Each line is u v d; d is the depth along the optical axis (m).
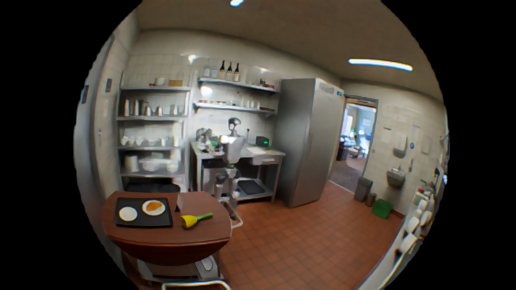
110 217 0.598
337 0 0.801
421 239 0.405
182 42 1.854
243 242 1.740
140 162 1.987
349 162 6.153
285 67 2.818
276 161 2.502
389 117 2.600
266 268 1.374
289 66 2.852
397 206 2.323
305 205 2.771
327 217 2.428
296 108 2.518
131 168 1.657
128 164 1.625
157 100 1.946
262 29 1.876
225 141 1.726
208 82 2.259
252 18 1.558
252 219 2.226
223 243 0.839
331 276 1.214
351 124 9.184
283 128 2.782
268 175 3.130
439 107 1.281
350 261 1.405
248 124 2.772
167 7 0.998
